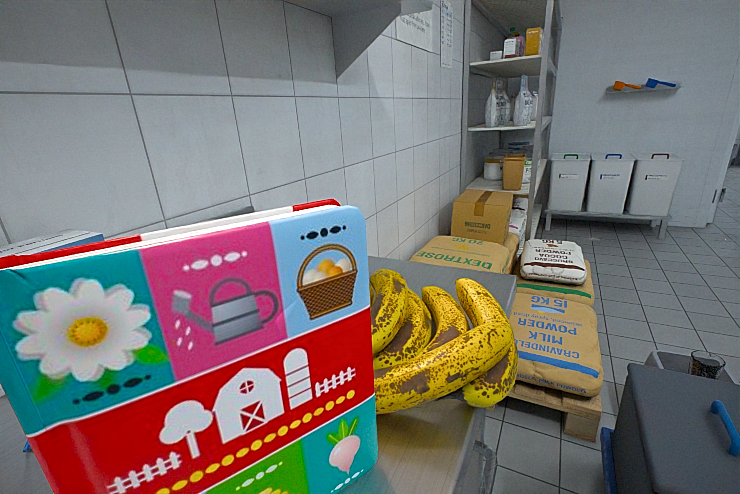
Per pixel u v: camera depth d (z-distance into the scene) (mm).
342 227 199
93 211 524
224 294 169
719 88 2909
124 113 547
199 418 178
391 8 898
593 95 3295
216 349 174
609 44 3125
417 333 375
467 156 2546
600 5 3067
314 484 236
